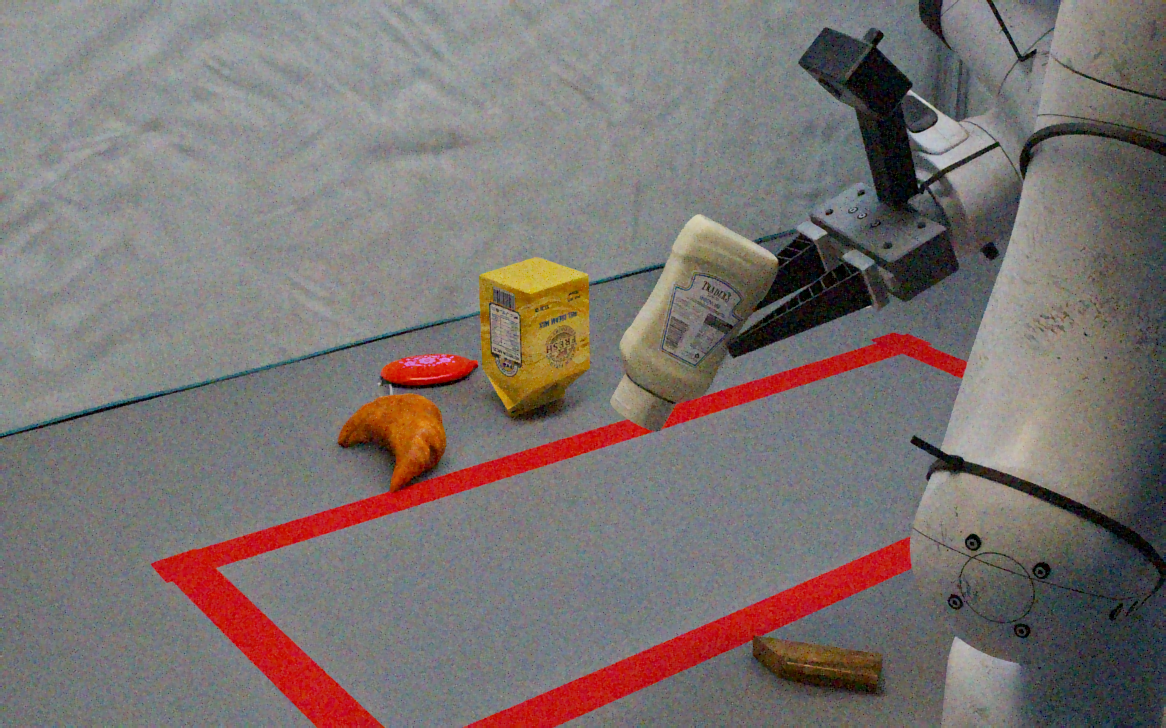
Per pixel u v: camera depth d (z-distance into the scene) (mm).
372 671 1212
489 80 1822
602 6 1882
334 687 1192
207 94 1625
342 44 1701
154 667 1218
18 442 1598
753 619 1274
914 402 1661
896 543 1384
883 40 2173
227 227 1687
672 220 2054
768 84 2080
